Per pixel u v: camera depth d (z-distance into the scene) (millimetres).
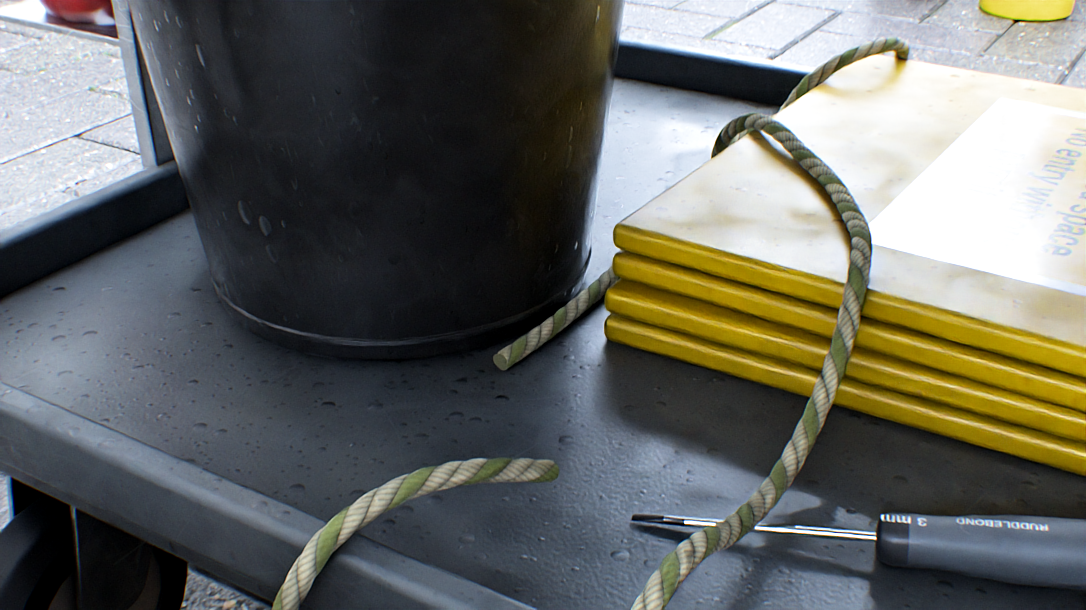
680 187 539
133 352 520
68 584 527
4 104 1305
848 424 468
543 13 444
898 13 1570
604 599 385
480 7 427
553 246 513
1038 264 471
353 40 423
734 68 782
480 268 492
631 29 1518
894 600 384
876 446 455
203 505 394
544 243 507
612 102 786
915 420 461
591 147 510
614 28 494
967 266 470
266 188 467
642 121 755
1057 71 1366
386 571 361
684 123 752
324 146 449
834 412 475
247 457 453
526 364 508
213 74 446
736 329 486
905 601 383
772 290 478
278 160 457
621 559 402
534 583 392
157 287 571
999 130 595
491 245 488
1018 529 382
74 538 514
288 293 496
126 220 615
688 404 481
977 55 1425
